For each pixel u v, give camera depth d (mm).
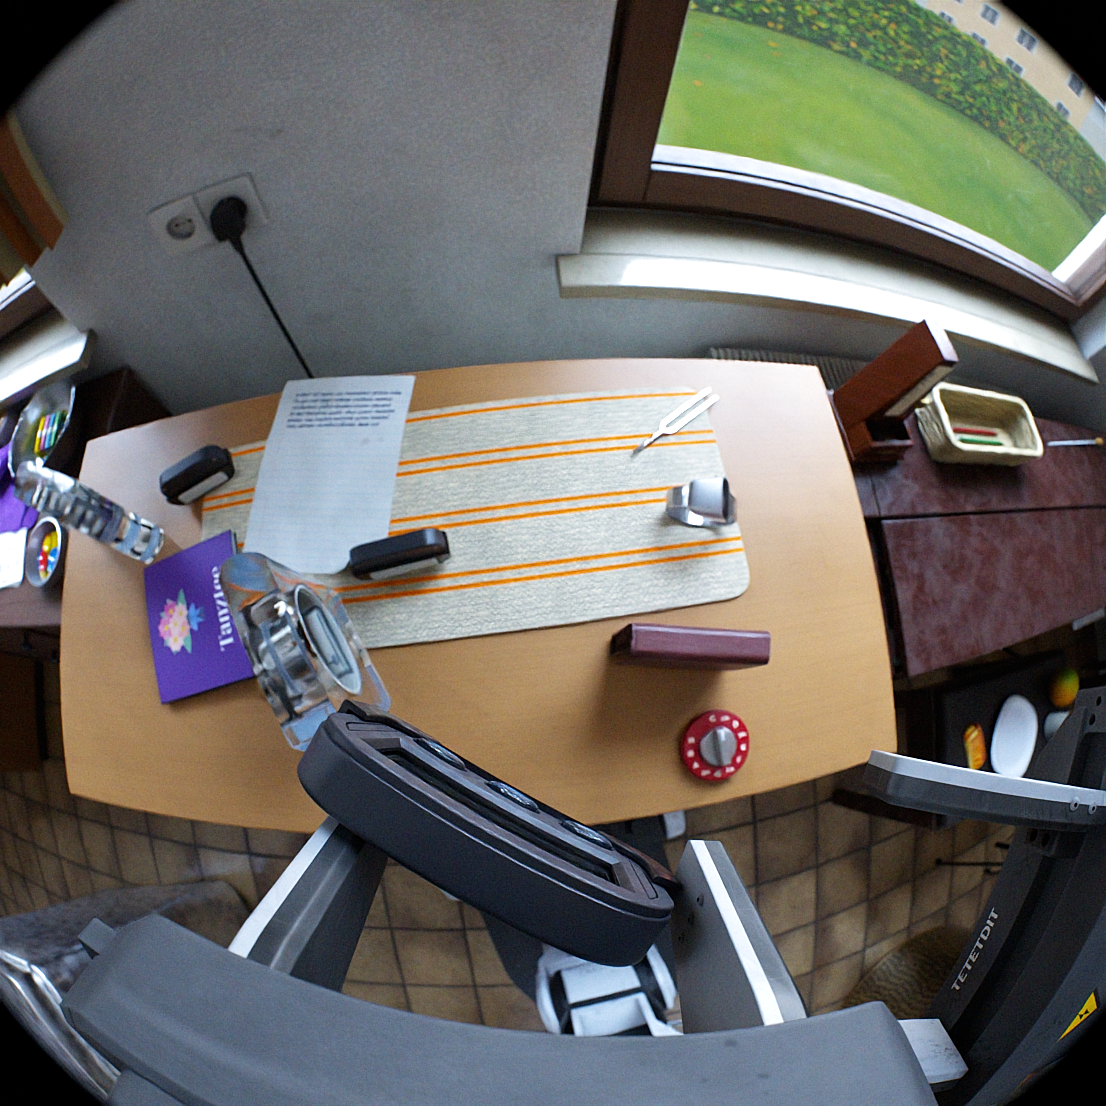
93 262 377
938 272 664
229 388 732
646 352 815
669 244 602
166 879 1077
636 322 735
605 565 463
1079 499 693
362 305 625
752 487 496
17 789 1042
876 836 1257
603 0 244
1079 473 712
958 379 798
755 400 522
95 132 209
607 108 446
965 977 70
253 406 487
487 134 395
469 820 80
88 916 654
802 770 429
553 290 653
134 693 402
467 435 486
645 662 387
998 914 73
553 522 470
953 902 1184
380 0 216
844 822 1268
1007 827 1258
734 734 423
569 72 328
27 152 141
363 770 82
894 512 637
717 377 526
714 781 417
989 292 677
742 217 625
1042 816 58
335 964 66
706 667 405
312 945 57
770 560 478
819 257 627
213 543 432
